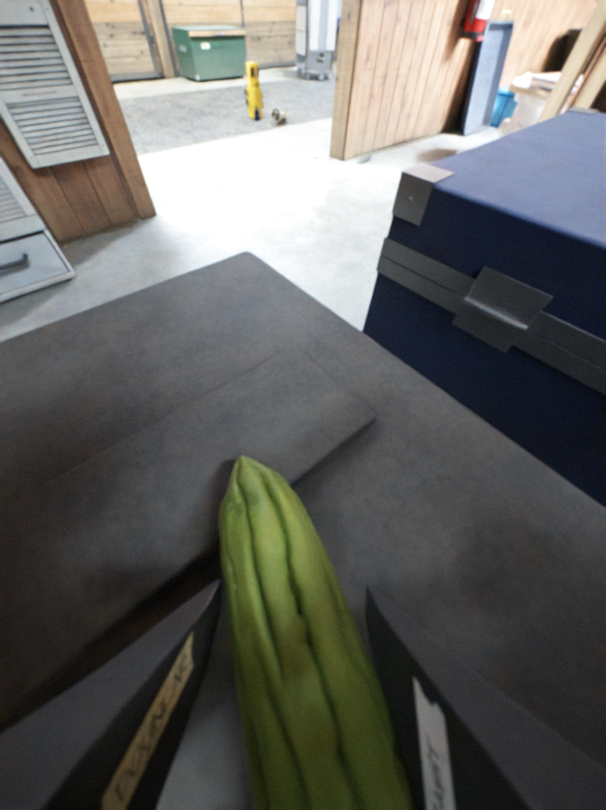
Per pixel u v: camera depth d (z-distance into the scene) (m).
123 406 0.155
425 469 0.139
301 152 2.263
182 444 0.137
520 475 0.139
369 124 2.118
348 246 1.450
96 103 1.186
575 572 0.116
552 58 3.095
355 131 2.058
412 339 0.424
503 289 0.301
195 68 3.604
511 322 0.308
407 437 0.149
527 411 0.356
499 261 0.292
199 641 0.070
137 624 0.103
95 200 1.384
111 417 0.151
